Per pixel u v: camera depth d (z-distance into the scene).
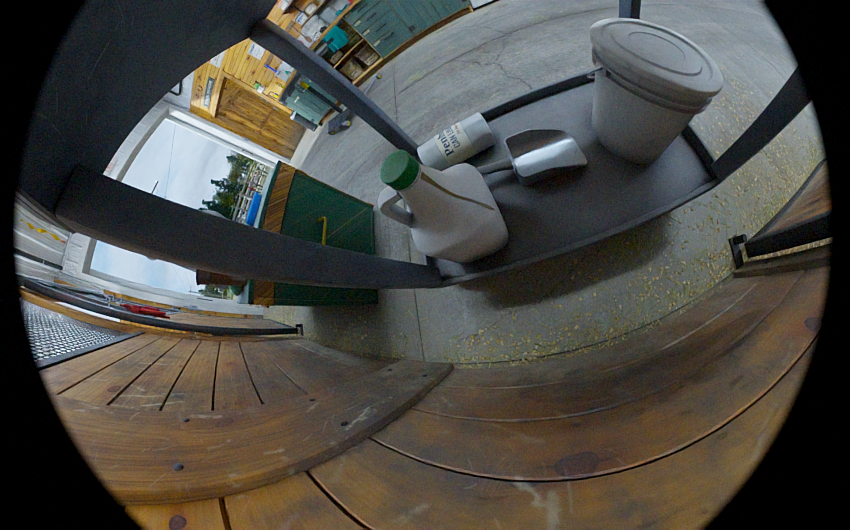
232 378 0.272
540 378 0.300
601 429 0.084
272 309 1.813
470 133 0.394
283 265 0.137
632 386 0.115
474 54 0.888
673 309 0.180
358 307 0.847
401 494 0.074
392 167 0.186
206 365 0.267
